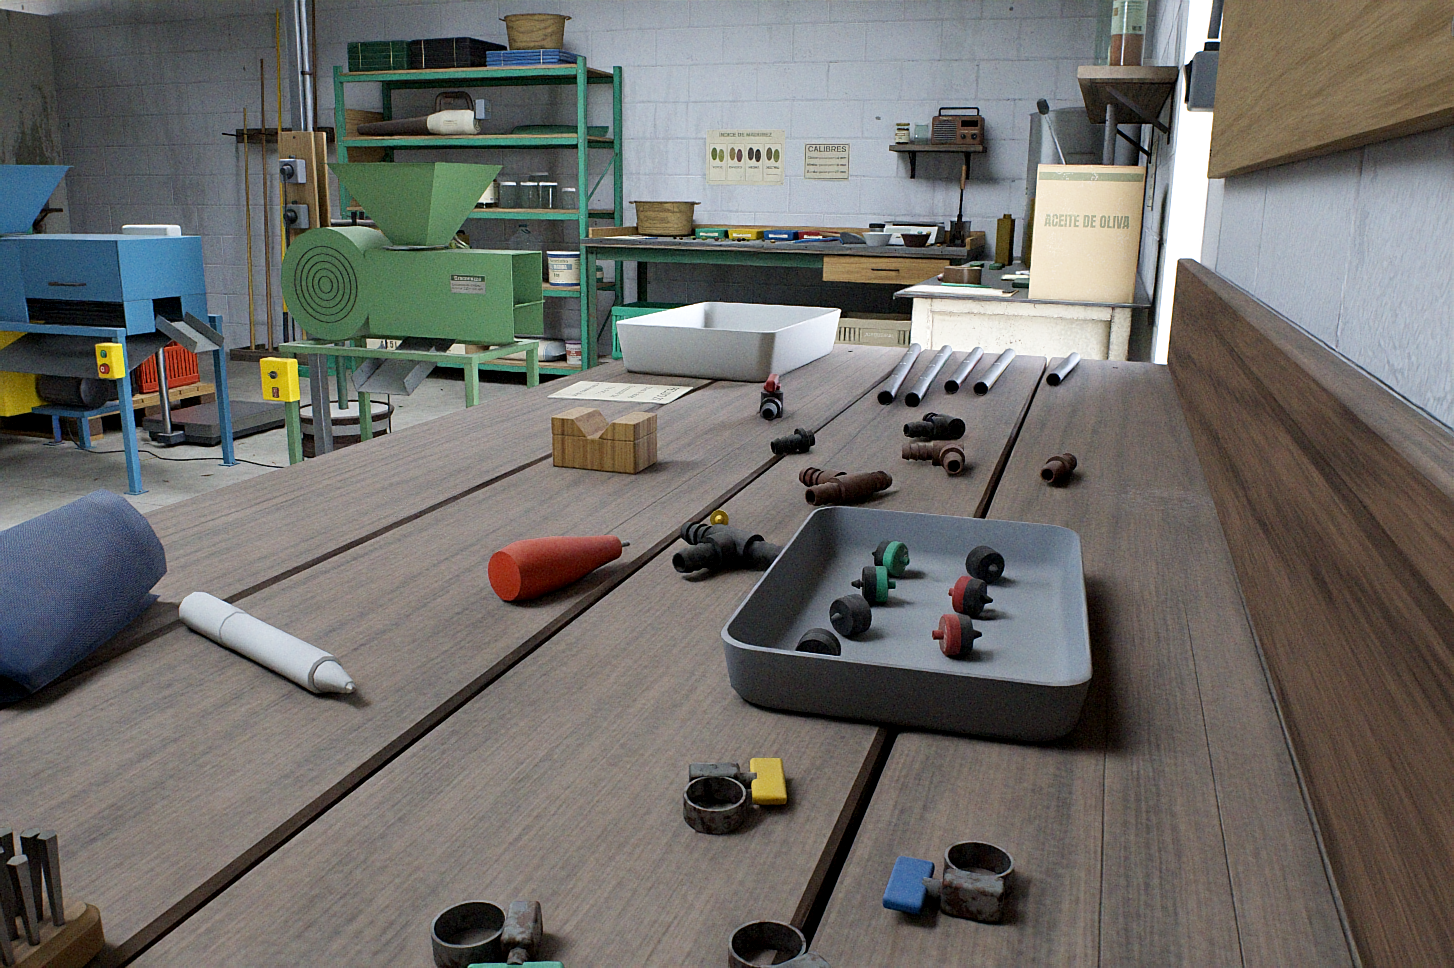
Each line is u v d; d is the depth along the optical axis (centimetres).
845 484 75.7
